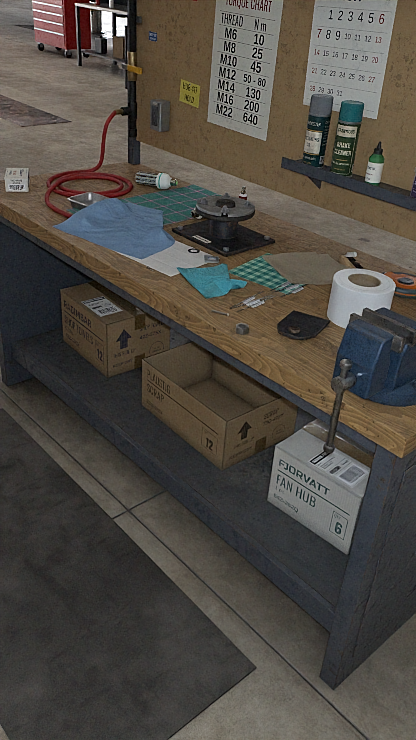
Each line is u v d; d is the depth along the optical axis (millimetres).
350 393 1401
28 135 6675
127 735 1623
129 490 2363
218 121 2372
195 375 2561
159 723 1652
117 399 2464
